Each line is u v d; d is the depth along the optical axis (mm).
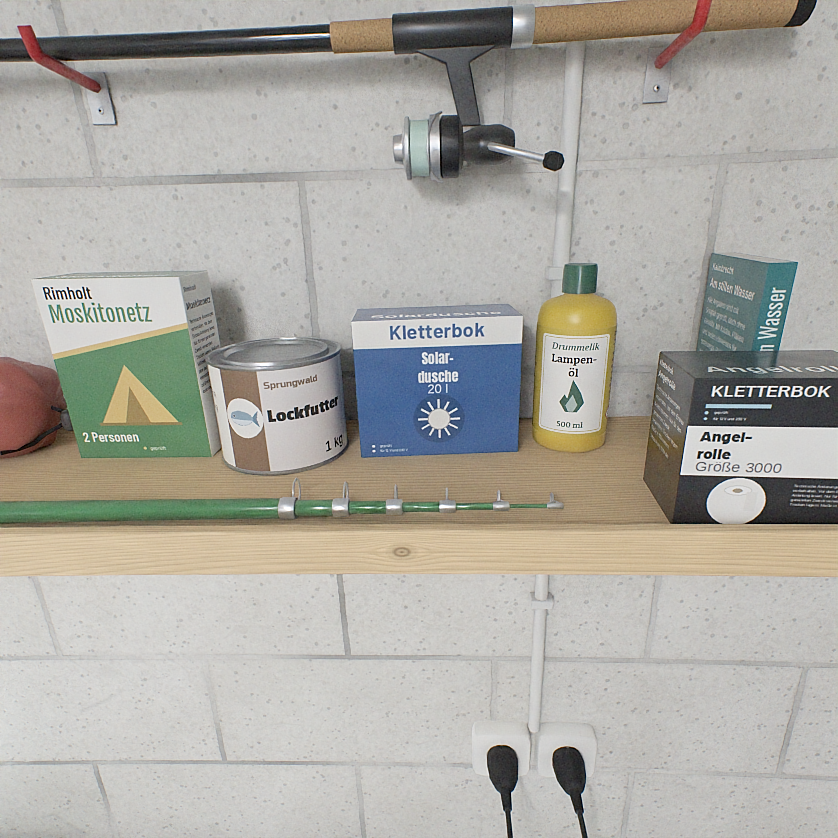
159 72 502
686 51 480
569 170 499
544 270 549
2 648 756
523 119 503
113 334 484
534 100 497
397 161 469
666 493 395
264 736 797
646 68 482
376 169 523
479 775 807
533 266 548
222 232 549
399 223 539
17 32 497
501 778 719
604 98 494
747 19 424
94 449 526
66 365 497
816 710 735
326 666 746
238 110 510
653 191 520
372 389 487
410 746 792
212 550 372
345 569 373
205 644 741
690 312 558
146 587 711
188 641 740
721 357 390
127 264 565
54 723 803
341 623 719
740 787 791
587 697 745
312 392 471
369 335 470
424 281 558
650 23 427
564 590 686
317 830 864
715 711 744
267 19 484
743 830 821
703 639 703
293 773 822
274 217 542
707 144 504
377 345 473
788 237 529
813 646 698
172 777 835
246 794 842
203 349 507
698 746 767
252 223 545
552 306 477
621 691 739
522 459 497
